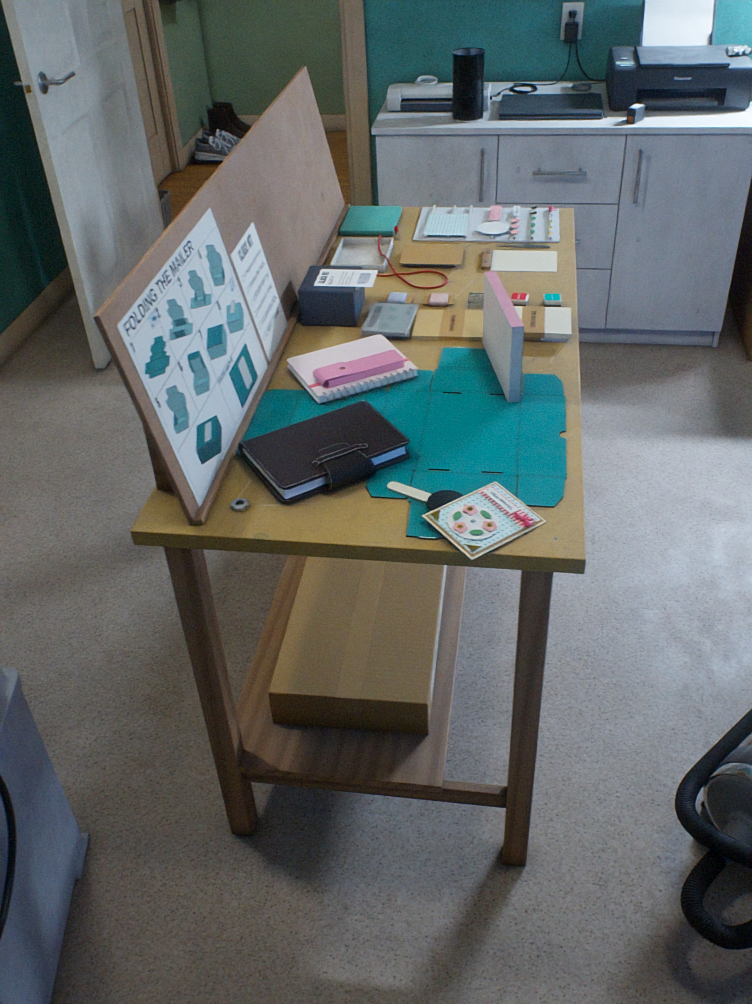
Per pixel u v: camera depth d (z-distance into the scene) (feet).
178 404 4.482
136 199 11.976
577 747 6.590
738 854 5.112
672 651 7.254
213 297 5.005
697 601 7.669
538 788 6.342
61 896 5.658
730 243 10.111
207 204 5.069
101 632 7.716
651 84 9.712
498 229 7.118
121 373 4.047
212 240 5.075
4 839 4.865
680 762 6.451
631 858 5.906
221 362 5.011
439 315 6.082
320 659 5.991
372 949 5.527
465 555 4.288
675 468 9.115
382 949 5.525
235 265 5.343
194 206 4.907
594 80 10.917
